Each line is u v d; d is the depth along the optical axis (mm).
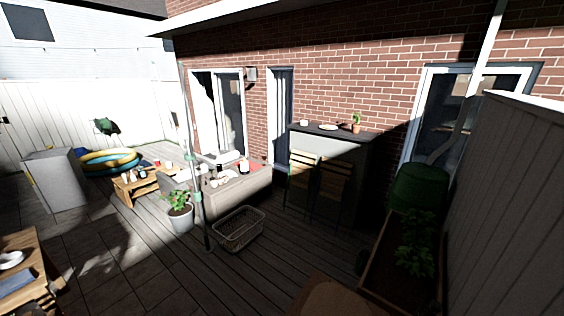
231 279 1994
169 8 4056
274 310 1731
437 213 1834
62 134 4425
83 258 2191
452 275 1150
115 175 4035
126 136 5406
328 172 2513
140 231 2591
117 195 3362
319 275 1121
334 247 2387
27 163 2571
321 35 2416
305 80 2731
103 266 2104
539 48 1476
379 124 2336
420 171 1849
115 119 5125
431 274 1186
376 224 2764
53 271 1730
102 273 2028
